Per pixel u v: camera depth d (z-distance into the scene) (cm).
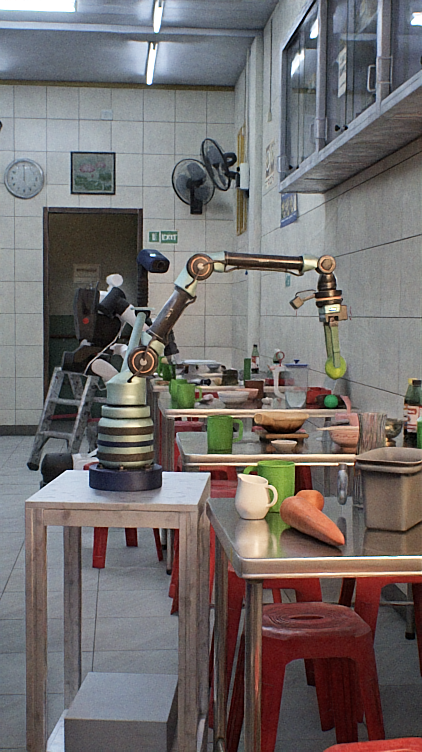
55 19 769.6
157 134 987.5
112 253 1128.2
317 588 298.9
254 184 800.4
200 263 241.3
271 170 750.0
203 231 998.3
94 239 1125.3
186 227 996.5
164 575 468.3
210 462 313.0
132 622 396.2
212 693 296.8
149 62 881.7
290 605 259.4
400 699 319.2
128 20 770.4
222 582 234.2
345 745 174.7
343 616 250.2
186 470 367.2
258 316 808.2
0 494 673.0
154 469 243.2
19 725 296.2
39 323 990.4
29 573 227.5
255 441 345.3
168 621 398.0
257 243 803.9
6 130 974.3
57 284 1125.3
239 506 212.8
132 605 419.3
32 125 976.1
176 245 996.9
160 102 985.5
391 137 385.2
